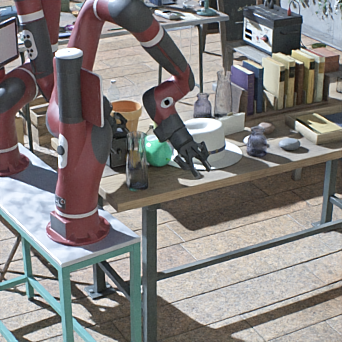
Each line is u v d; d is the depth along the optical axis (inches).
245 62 138.90
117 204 112.74
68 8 206.94
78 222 102.91
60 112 98.12
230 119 131.67
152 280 123.64
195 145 112.14
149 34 101.31
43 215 110.13
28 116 191.22
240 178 119.99
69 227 102.90
